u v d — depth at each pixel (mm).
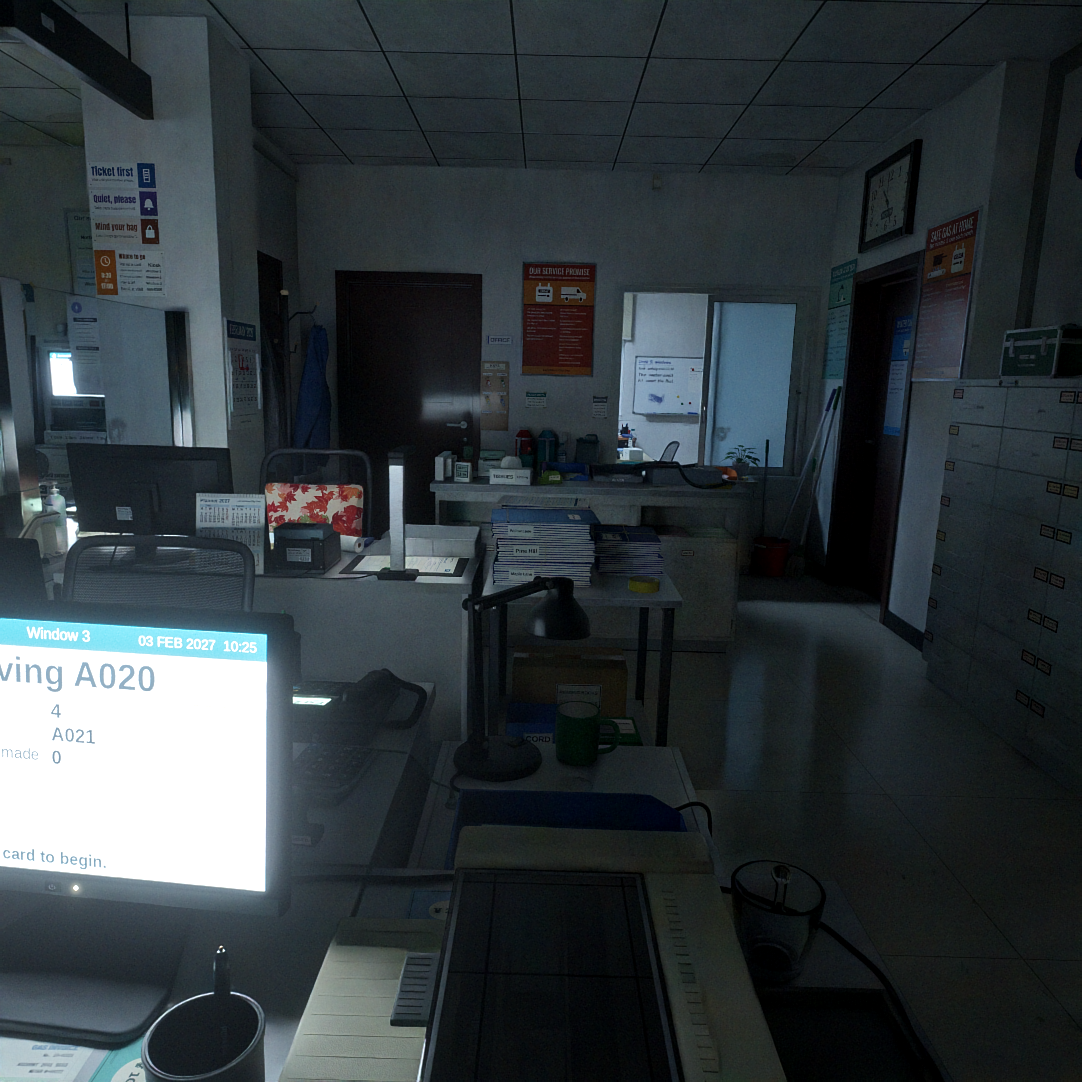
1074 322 3450
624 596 2333
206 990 764
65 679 736
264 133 5020
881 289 5279
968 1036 1730
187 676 722
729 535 4062
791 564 5758
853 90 4051
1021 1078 1628
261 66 3933
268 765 720
